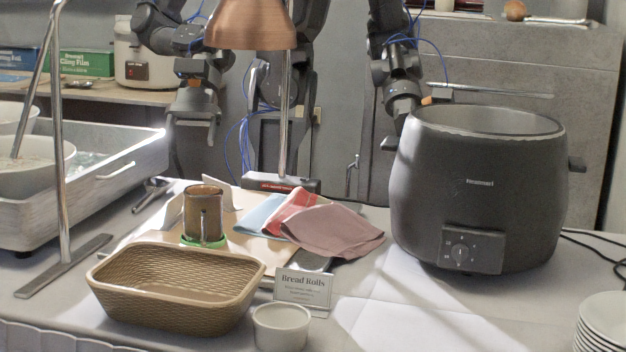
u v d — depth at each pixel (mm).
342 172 3248
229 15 1259
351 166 2473
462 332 1090
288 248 1318
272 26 1259
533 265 1259
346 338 1059
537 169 1197
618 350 889
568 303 1198
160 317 1031
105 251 1272
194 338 1037
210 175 3422
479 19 2233
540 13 2842
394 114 1551
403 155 1304
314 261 1277
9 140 1484
